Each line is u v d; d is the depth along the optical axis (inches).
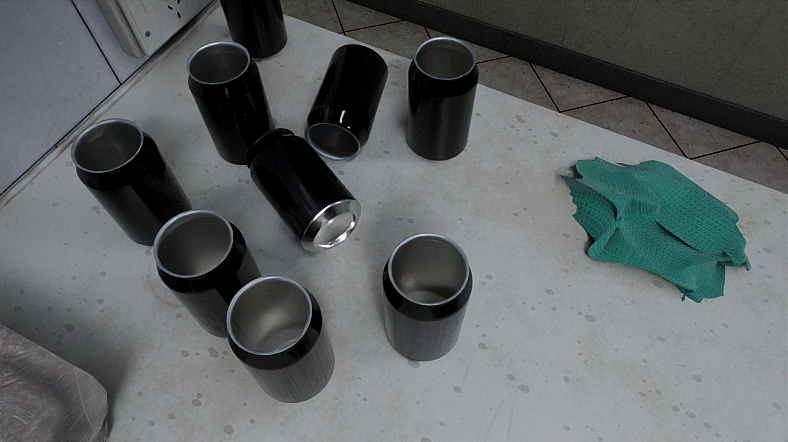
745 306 19.36
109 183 17.13
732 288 19.72
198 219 16.78
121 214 18.47
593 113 72.42
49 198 21.90
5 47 19.51
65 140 23.19
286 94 24.90
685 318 19.12
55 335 18.87
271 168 19.64
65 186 22.21
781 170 67.34
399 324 15.86
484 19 76.03
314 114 21.29
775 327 18.94
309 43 26.71
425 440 17.02
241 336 16.25
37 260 20.42
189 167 22.71
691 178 22.32
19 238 20.93
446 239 15.47
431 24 80.58
